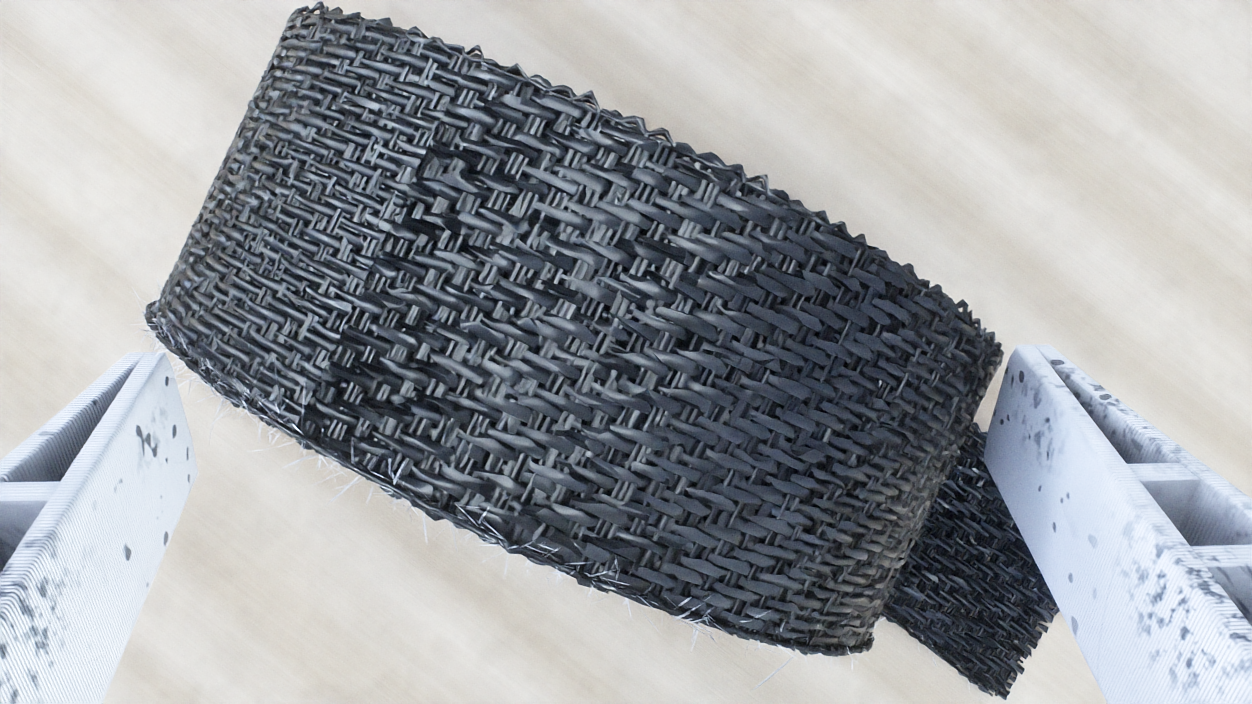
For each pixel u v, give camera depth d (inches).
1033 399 4.19
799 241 3.48
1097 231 7.12
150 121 7.29
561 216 3.38
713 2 7.18
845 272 3.63
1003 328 7.14
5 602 2.91
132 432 3.77
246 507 7.29
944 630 7.15
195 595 7.31
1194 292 7.11
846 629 4.20
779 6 7.17
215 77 7.28
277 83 4.07
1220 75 7.09
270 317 3.64
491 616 7.25
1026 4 7.12
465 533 7.25
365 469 3.42
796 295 3.52
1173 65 7.10
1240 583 3.25
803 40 7.17
